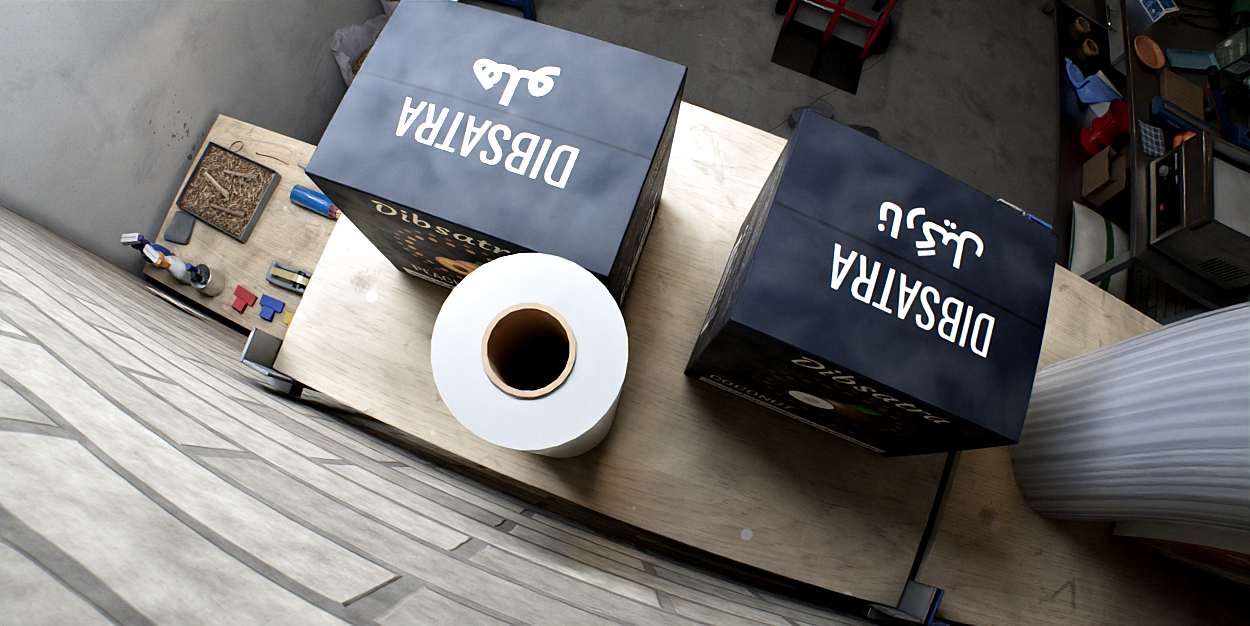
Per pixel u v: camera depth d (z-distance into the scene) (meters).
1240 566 0.468
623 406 0.634
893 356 0.403
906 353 0.403
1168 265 1.719
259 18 1.900
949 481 0.622
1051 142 2.745
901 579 0.590
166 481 0.178
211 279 1.663
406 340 0.649
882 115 2.752
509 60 0.452
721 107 2.750
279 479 0.272
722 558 0.880
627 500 0.613
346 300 0.658
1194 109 1.835
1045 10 2.927
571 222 0.423
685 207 0.682
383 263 0.668
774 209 0.426
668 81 0.448
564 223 0.423
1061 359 0.642
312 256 1.758
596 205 0.426
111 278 0.975
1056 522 0.598
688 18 2.861
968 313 0.410
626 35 2.836
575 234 0.422
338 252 0.671
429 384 0.639
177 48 1.582
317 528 0.224
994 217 0.426
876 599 0.586
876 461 0.620
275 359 0.646
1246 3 1.940
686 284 0.662
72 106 1.265
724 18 2.863
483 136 0.438
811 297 0.412
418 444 0.836
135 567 0.109
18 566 0.083
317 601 0.152
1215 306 1.690
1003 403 0.395
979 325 0.408
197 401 0.350
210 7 1.642
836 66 2.802
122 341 0.399
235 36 1.823
